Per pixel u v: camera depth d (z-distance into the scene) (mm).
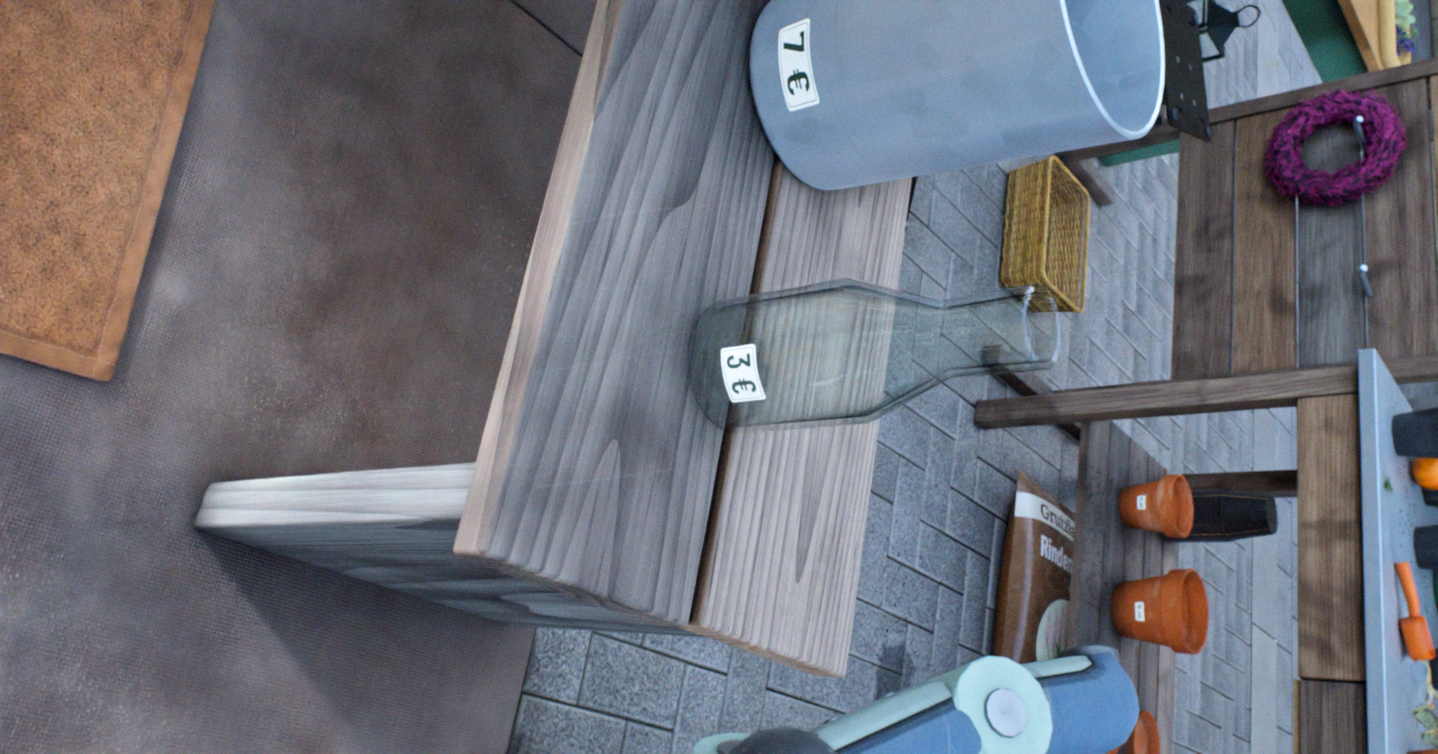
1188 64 2139
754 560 529
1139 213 3811
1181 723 3615
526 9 787
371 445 659
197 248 594
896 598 2458
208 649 577
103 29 566
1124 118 534
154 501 565
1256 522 2791
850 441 598
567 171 477
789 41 544
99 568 542
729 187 544
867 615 2369
